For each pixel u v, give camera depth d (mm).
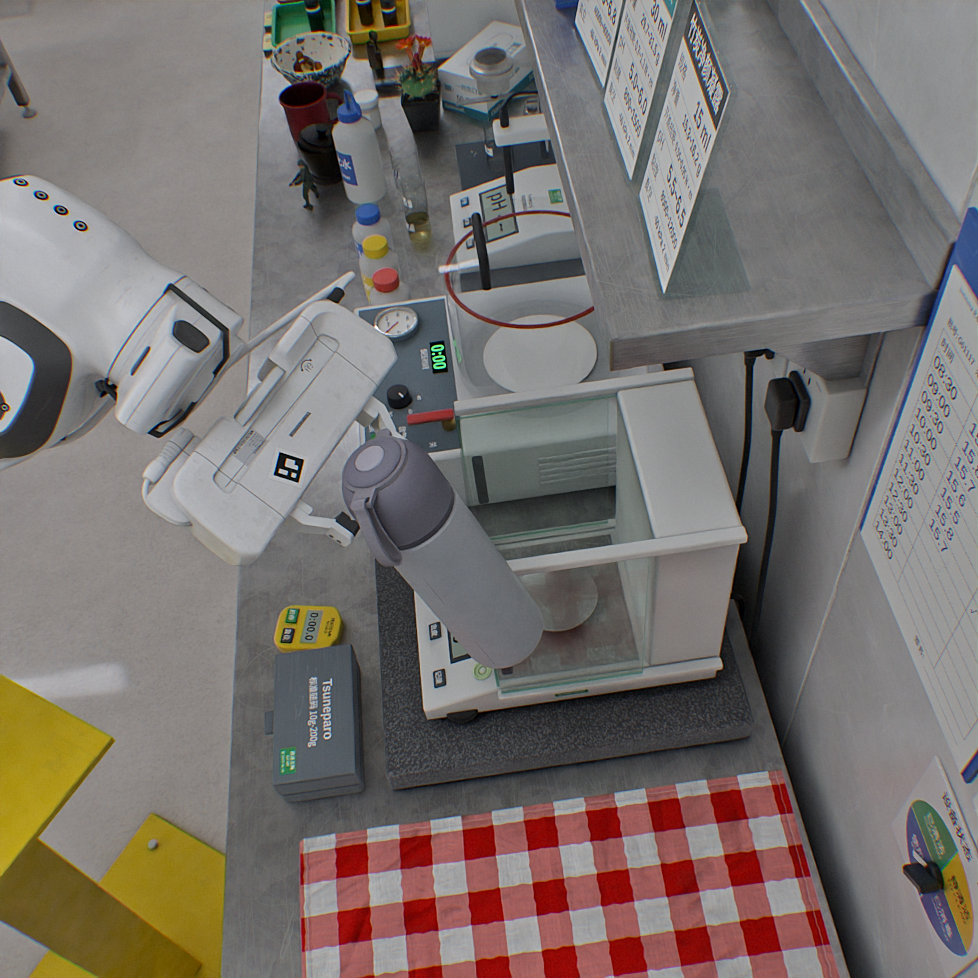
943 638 704
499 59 1651
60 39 3964
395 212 1749
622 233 704
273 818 1117
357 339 736
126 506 2512
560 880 1050
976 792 722
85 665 2246
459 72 1853
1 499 2559
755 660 1332
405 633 1192
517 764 1103
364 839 1093
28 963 1872
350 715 1122
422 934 1029
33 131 3580
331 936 1035
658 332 645
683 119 624
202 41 3866
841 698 996
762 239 689
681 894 1033
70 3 4139
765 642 1265
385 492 680
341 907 1051
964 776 708
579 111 797
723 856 1052
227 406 2691
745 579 1321
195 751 2101
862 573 886
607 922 1022
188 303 654
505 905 1039
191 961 1792
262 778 1146
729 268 674
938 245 627
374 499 676
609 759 1126
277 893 1067
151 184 3329
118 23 4004
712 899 1028
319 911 1052
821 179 722
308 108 1832
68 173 3405
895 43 679
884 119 692
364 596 1282
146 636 2279
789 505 1076
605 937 1013
